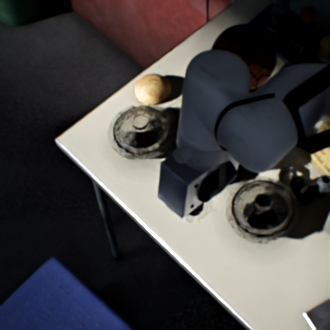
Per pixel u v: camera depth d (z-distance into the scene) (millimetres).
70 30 2358
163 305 1765
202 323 1729
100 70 2241
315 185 1081
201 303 1760
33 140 2099
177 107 1237
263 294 1023
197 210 862
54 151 2069
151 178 1155
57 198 1974
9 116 2161
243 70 654
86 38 2330
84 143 1207
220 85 638
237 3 1378
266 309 1009
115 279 1817
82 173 2016
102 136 1213
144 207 1124
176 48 1319
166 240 1087
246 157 622
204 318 1736
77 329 1281
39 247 1888
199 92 646
